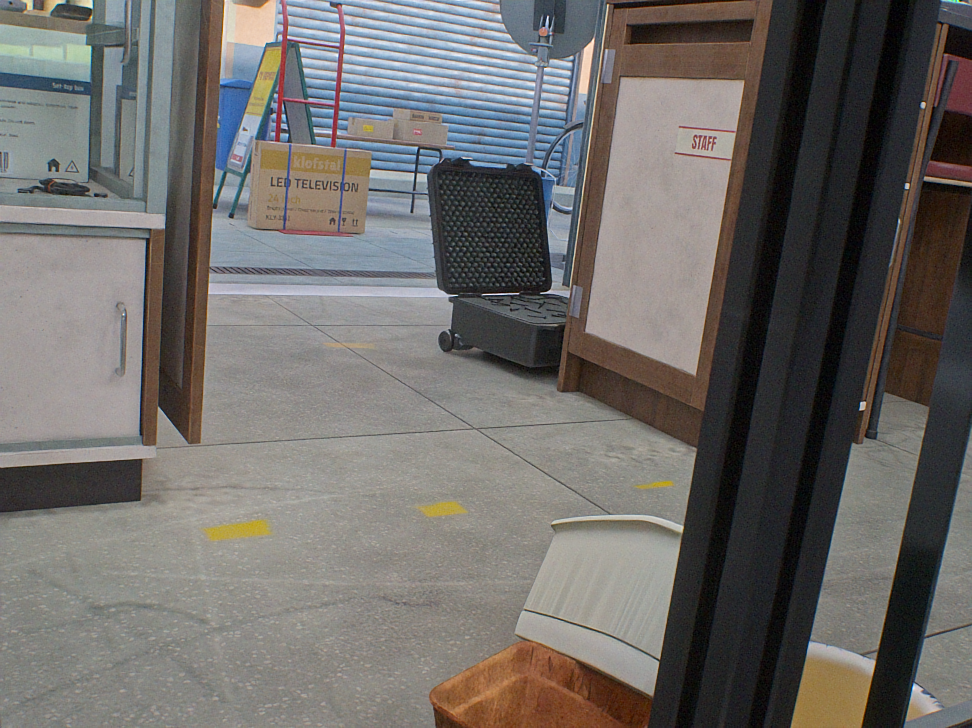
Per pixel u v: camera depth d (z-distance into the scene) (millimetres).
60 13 1322
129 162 1677
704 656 377
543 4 5542
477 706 826
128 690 967
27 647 1018
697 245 1906
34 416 1289
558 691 860
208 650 1056
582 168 3843
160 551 1271
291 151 4577
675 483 1770
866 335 339
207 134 1284
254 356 2305
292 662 1053
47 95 1523
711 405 360
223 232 4376
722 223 1839
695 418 1997
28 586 1141
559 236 5956
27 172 1537
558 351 2417
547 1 5495
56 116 1538
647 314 2039
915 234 2630
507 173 2752
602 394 2260
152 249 1298
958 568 1526
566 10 5552
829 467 348
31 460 1288
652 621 794
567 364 2295
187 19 1361
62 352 1287
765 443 336
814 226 316
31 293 1249
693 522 369
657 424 2098
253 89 5163
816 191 315
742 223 344
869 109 325
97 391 1323
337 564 1296
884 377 2200
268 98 4844
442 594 1248
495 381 2339
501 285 2727
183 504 1426
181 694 971
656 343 2016
